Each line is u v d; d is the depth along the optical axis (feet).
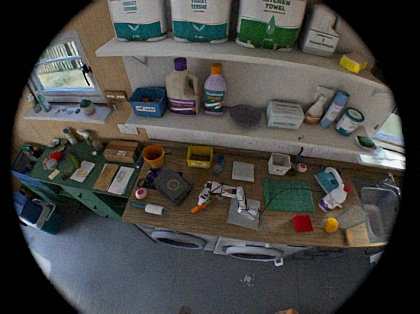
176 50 1.892
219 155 4.165
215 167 4.078
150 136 4.256
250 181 3.807
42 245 5.399
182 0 1.660
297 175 3.991
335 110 2.677
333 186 3.730
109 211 5.243
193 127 2.931
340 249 3.407
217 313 4.617
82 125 4.232
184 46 1.968
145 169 4.005
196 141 4.180
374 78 1.798
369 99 2.621
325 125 2.958
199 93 3.110
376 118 2.882
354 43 1.988
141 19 1.853
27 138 5.109
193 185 3.468
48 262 5.075
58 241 5.575
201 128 2.921
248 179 3.795
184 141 4.240
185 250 5.676
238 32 1.932
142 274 5.187
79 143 4.705
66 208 6.344
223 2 1.665
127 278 5.088
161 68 2.802
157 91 3.073
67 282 4.797
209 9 1.721
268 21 1.718
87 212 6.304
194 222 3.315
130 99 2.866
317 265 5.373
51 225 5.497
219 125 2.974
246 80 2.791
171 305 4.712
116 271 5.186
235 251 3.940
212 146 4.203
